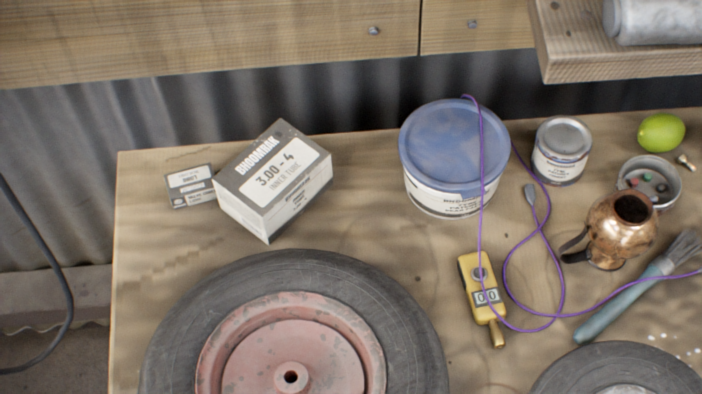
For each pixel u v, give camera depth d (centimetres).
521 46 129.5
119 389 123.9
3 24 115.3
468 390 124.2
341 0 118.1
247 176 129.6
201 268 132.1
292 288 121.4
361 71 150.6
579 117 144.4
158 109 153.5
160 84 147.5
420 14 123.8
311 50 126.0
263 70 147.8
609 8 94.0
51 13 114.6
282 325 122.2
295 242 134.1
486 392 124.1
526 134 142.9
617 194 123.0
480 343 127.3
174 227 135.1
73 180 170.2
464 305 129.8
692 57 98.3
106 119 156.0
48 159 162.0
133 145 161.0
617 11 92.3
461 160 128.9
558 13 99.1
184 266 132.2
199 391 115.1
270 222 129.5
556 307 129.8
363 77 152.3
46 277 194.6
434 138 130.6
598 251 130.7
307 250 124.6
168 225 135.2
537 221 135.4
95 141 159.9
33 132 154.8
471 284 128.6
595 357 118.6
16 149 160.7
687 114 144.9
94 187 173.4
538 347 127.1
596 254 131.4
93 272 195.2
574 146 133.7
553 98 163.6
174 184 134.8
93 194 176.1
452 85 155.5
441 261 132.9
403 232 135.0
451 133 131.0
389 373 116.2
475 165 128.7
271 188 128.7
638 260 133.2
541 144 133.2
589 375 117.4
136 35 119.8
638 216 122.3
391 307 119.4
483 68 152.8
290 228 135.1
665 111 145.1
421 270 132.2
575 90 159.7
